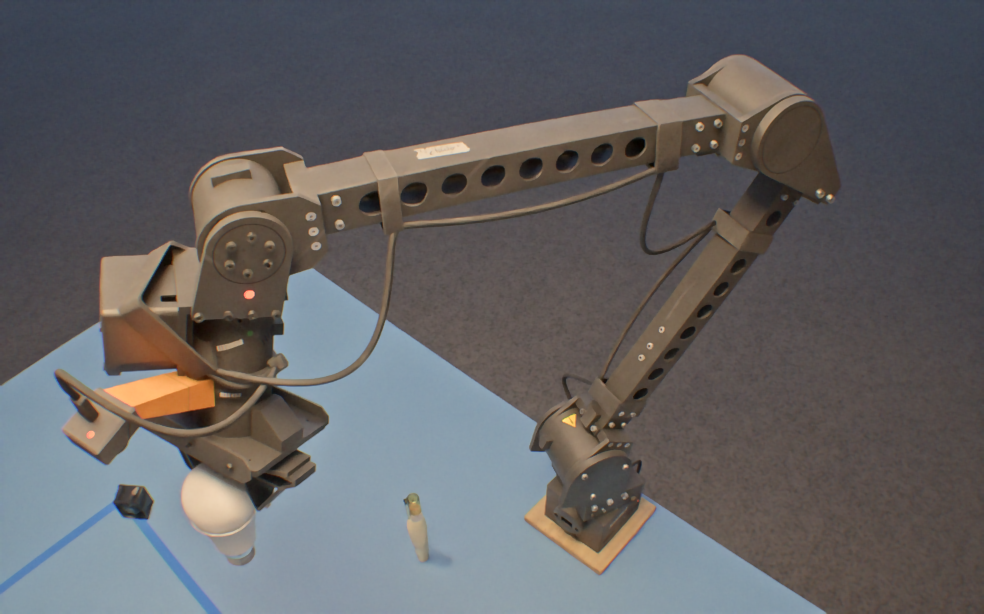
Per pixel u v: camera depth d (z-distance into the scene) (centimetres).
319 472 93.9
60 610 77.1
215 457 46.8
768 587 80.8
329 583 82.2
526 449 96.6
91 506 88.7
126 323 41.3
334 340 111.6
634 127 49.4
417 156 46.0
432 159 45.8
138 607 78.6
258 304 43.7
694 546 85.4
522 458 95.5
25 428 97.9
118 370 43.4
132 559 83.3
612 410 71.8
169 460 94.8
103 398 37.1
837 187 58.3
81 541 84.7
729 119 51.4
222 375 45.4
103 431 38.3
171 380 44.5
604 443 71.8
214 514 49.7
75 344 110.9
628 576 82.8
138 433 98.0
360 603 80.5
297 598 80.7
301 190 43.1
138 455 95.2
